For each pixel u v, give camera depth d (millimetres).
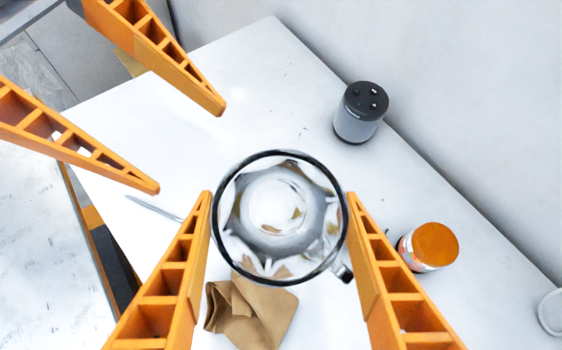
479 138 507
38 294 536
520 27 381
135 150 551
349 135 568
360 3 544
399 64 550
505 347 475
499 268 525
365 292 126
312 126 607
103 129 562
